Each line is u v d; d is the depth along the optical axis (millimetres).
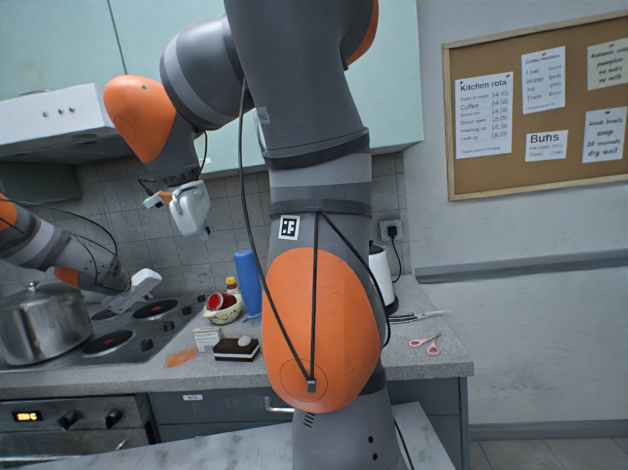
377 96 827
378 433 404
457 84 1083
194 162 591
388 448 405
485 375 1336
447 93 1085
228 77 387
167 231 1329
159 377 765
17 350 891
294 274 311
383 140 851
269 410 745
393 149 1024
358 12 306
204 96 403
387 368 686
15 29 886
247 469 583
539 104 1071
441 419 747
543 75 1050
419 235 1228
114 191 1312
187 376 753
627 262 1159
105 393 786
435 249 1234
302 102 285
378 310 359
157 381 760
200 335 846
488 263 1207
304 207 312
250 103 430
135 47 863
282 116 298
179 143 552
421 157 1161
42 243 760
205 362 805
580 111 1064
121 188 1306
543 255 1196
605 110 1053
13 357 896
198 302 1251
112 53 873
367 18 324
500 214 1178
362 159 328
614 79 1031
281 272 320
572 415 1336
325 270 306
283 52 264
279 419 797
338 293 302
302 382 298
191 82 391
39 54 895
